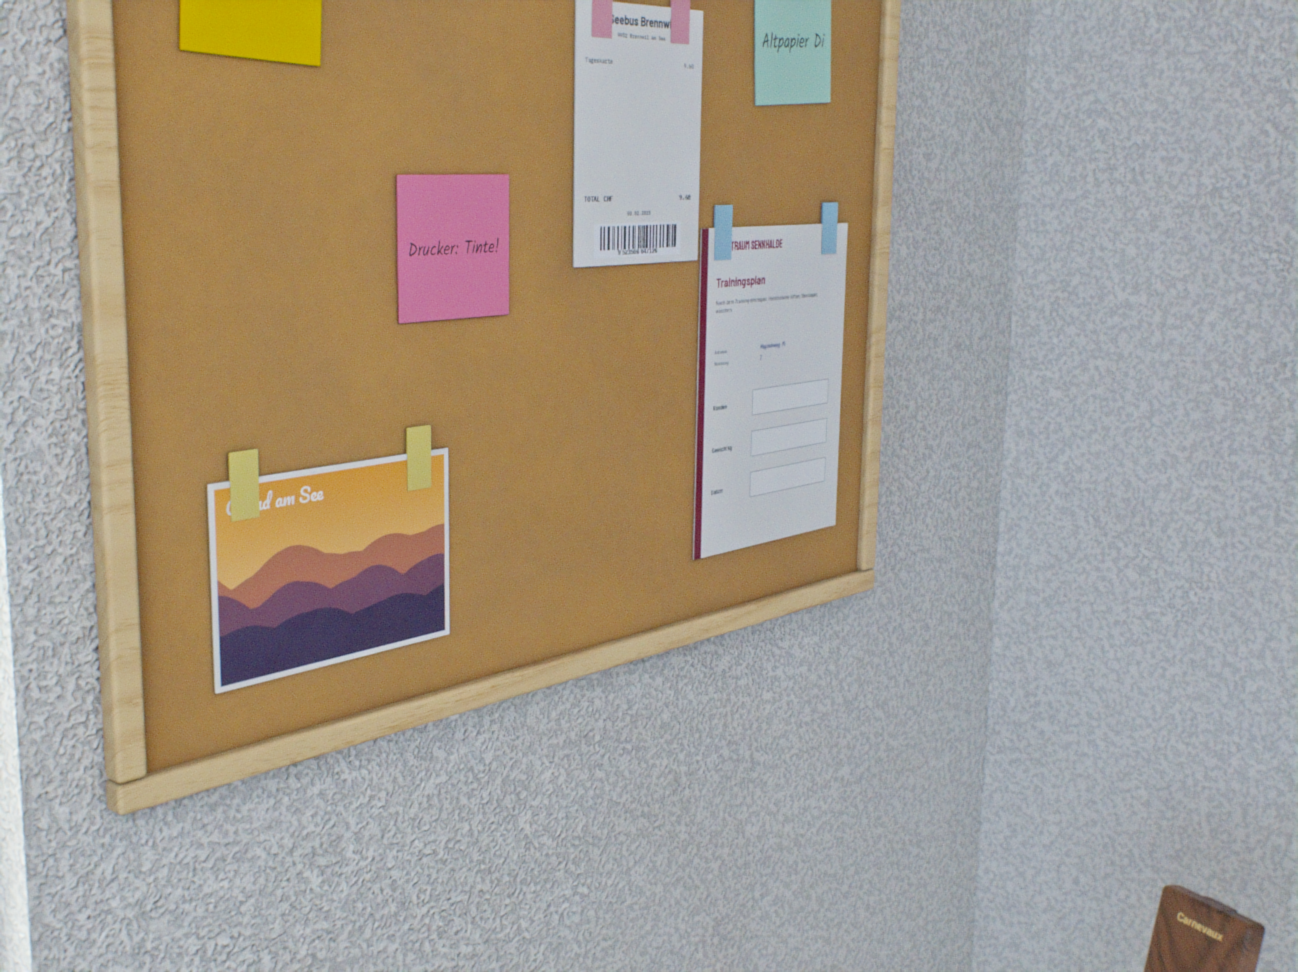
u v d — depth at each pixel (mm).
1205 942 1065
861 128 1128
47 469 750
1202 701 1253
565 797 1030
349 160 831
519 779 998
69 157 735
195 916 844
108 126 729
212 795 841
